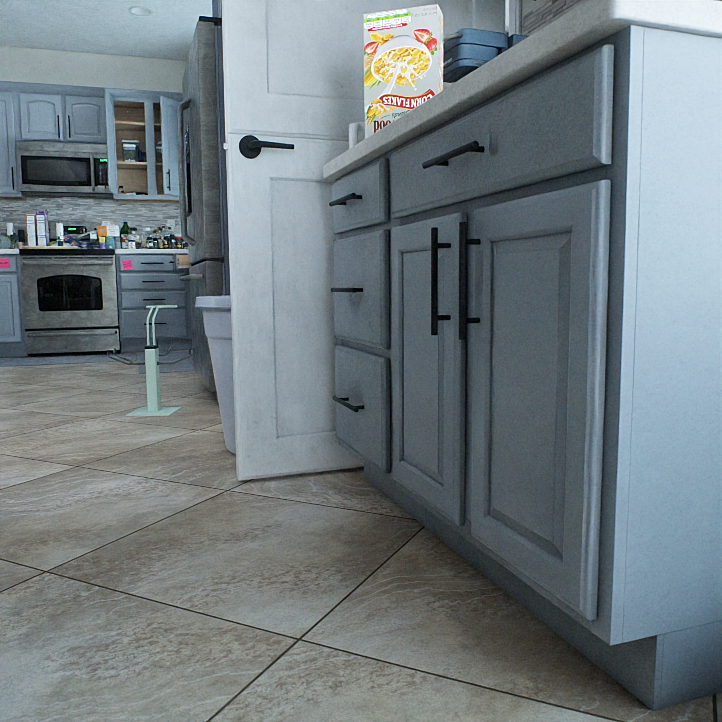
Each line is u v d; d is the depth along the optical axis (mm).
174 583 1314
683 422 860
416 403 1377
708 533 895
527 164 952
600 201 816
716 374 869
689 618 901
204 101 3009
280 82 1894
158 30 5634
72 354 5919
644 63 783
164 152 5958
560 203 884
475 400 1134
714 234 843
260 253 1918
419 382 1357
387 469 1586
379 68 1625
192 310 3845
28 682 982
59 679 990
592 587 874
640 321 821
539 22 1948
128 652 1064
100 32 5650
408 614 1180
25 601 1240
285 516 1692
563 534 927
